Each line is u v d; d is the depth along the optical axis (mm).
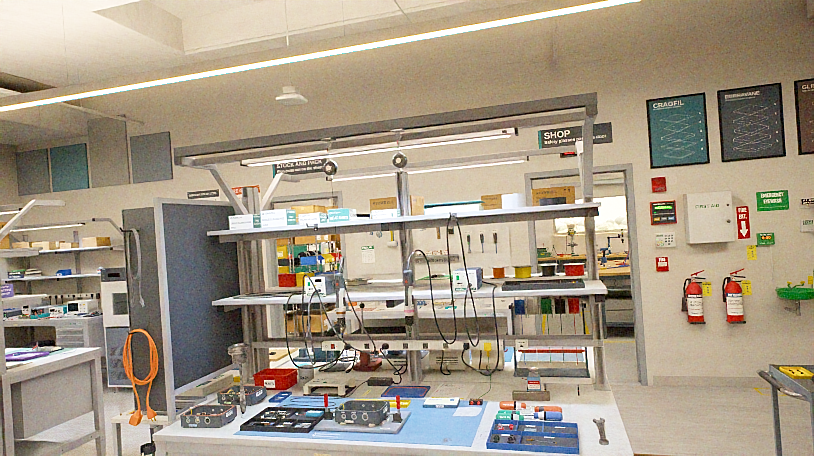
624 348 6451
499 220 2336
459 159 2946
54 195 7012
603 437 1763
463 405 2187
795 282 4653
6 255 3464
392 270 5679
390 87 5670
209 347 2534
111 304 5990
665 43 4908
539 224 11117
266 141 2180
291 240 8221
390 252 5682
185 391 2585
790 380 2550
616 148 5043
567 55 5153
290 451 1946
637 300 5008
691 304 4770
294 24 5140
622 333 7277
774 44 4665
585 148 2122
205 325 2516
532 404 2150
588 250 2304
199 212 2528
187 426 2150
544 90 5220
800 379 2600
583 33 5108
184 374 2357
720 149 4796
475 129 2018
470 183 5445
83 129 6780
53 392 3759
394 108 5661
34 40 4934
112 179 6705
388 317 4930
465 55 5435
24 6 4250
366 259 5757
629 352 6248
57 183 6958
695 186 4859
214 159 2350
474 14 3271
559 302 2522
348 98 5809
